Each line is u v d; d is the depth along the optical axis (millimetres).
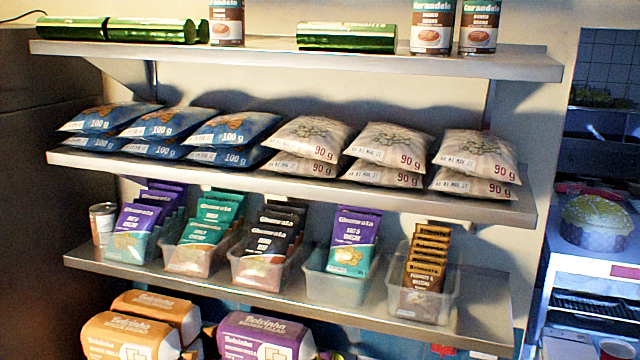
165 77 1443
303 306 1159
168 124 1182
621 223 1474
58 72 1314
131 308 1521
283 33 1294
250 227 1285
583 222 1506
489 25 957
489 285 1262
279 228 1268
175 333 1419
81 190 1447
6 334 1252
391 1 1187
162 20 1076
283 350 1375
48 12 1502
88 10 1456
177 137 1232
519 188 1075
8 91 1178
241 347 1419
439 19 900
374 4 1201
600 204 1514
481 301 1189
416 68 918
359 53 968
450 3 899
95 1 1439
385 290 1228
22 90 1215
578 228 1521
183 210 1486
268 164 1116
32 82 1240
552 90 1136
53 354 1414
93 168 1231
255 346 1402
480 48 970
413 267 1167
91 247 1412
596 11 1062
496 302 1186
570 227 1549
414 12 922
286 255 1260
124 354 1380
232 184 1118
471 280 1285
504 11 1118
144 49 1084
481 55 974
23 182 1250
